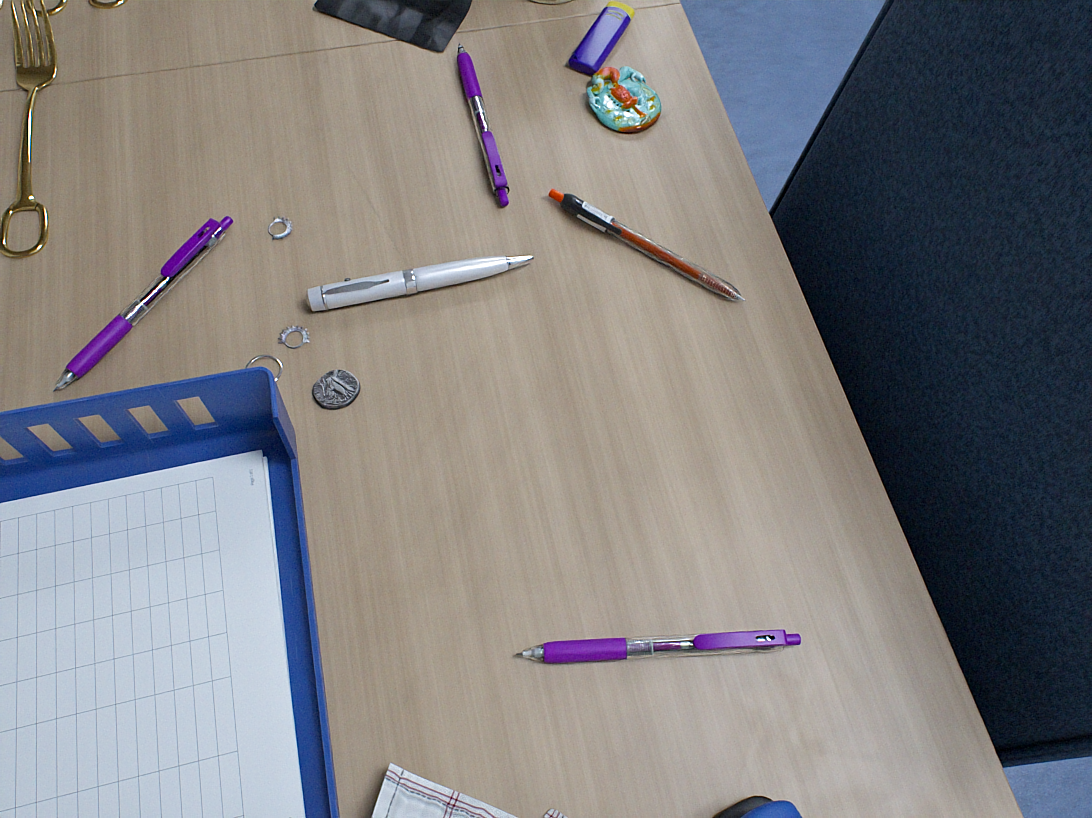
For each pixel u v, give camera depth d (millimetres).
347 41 623
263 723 415
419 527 468
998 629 485
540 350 519
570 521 473
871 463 496
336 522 468
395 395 502
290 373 505
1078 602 428
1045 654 453
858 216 569
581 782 417
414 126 591
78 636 428
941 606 527
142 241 541
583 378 512
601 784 417
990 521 482
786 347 527
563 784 416
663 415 504
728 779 420
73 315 516
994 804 420
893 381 556
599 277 543
